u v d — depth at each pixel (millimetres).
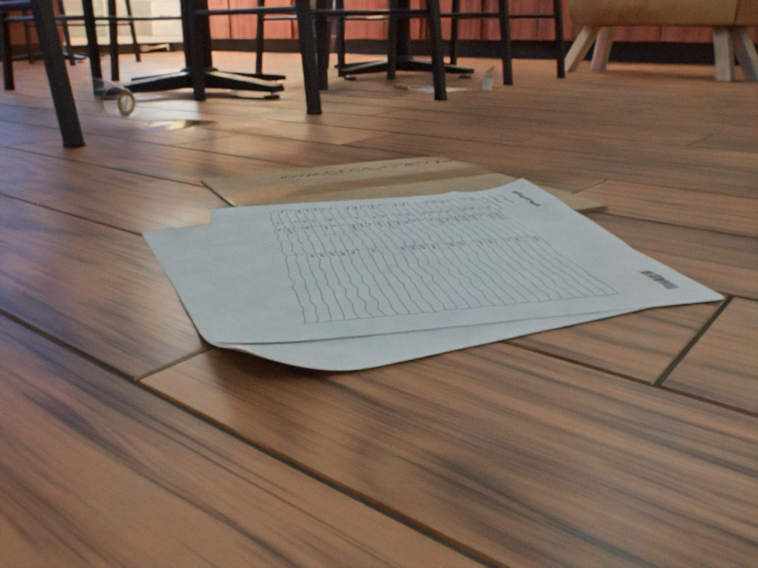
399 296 441
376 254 513
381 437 293
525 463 275
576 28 3557
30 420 306
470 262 504
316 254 513
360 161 900
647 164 874
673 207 664
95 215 647
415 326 397
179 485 263
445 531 238
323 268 491
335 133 1141
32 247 553
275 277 477
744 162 887
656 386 336
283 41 5034
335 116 1363
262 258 508
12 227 610
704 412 310
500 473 269
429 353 365
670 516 244
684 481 263
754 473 267
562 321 404
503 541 233
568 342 380
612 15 2519
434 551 229
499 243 536
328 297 440
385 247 526
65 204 690
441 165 852
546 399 322
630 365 354
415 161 878
